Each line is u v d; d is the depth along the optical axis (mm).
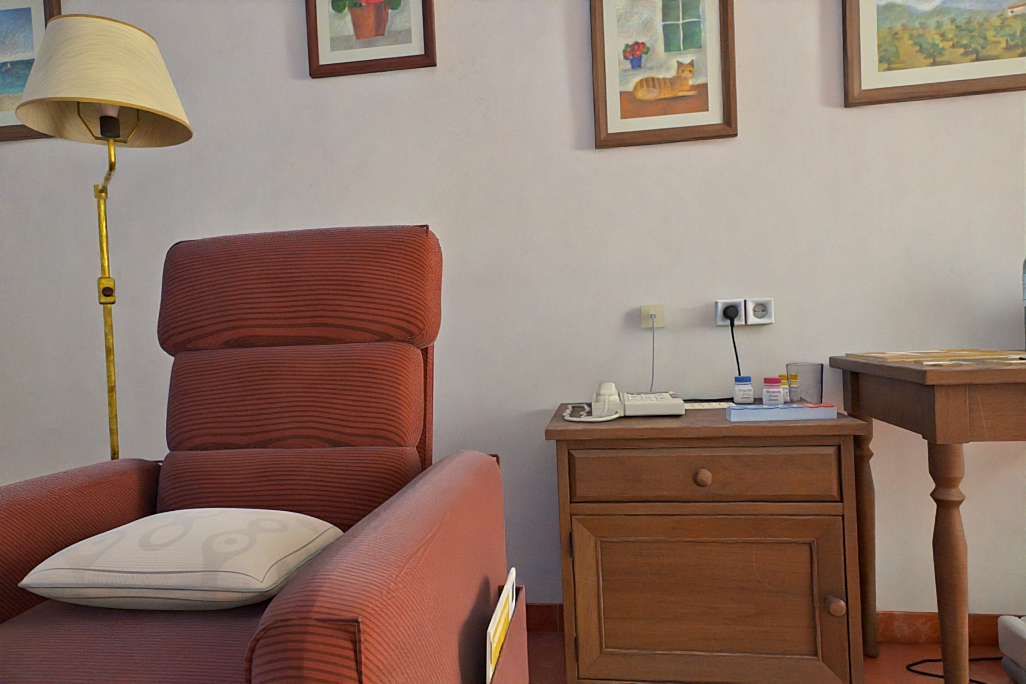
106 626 855
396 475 1168
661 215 1715
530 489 1778
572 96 1742
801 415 1281
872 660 1565
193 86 1895
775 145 1672
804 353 1671
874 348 1648
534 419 1773
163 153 1912
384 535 717
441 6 1787
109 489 1180
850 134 1646
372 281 1229
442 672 734
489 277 1783
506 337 1780
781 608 1274
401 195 1814
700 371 1709
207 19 1884
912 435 1639
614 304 1737
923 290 1629
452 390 1804
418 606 671
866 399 1513
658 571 1306
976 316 1614
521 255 1769
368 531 721
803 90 1660
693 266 1706
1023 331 1600
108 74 1349
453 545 831
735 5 1679
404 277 1232
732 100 1661
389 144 1816
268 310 1245
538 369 1769
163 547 875
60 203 1962
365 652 561
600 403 1412
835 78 1649
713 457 1273
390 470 1168
